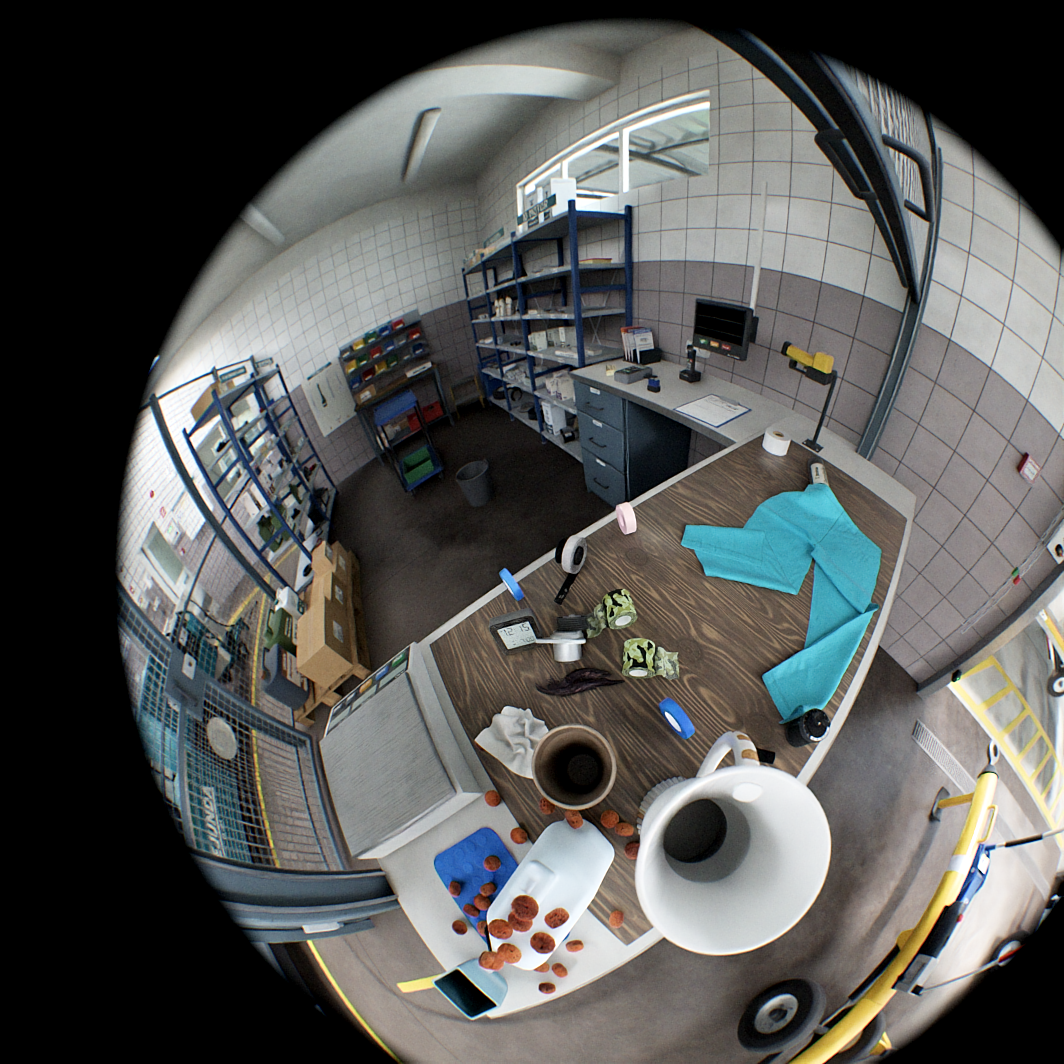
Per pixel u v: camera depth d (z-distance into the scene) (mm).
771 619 574
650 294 1429
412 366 2621
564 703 478
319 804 696
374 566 1848
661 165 1397
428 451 2656
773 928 95
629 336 1539
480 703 467
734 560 660
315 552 1412
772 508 778
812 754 409
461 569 1828
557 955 208
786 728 439
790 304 932
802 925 609
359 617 1536
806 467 928
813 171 358
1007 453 474
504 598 604
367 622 1542
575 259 1129
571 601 602
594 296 1741
